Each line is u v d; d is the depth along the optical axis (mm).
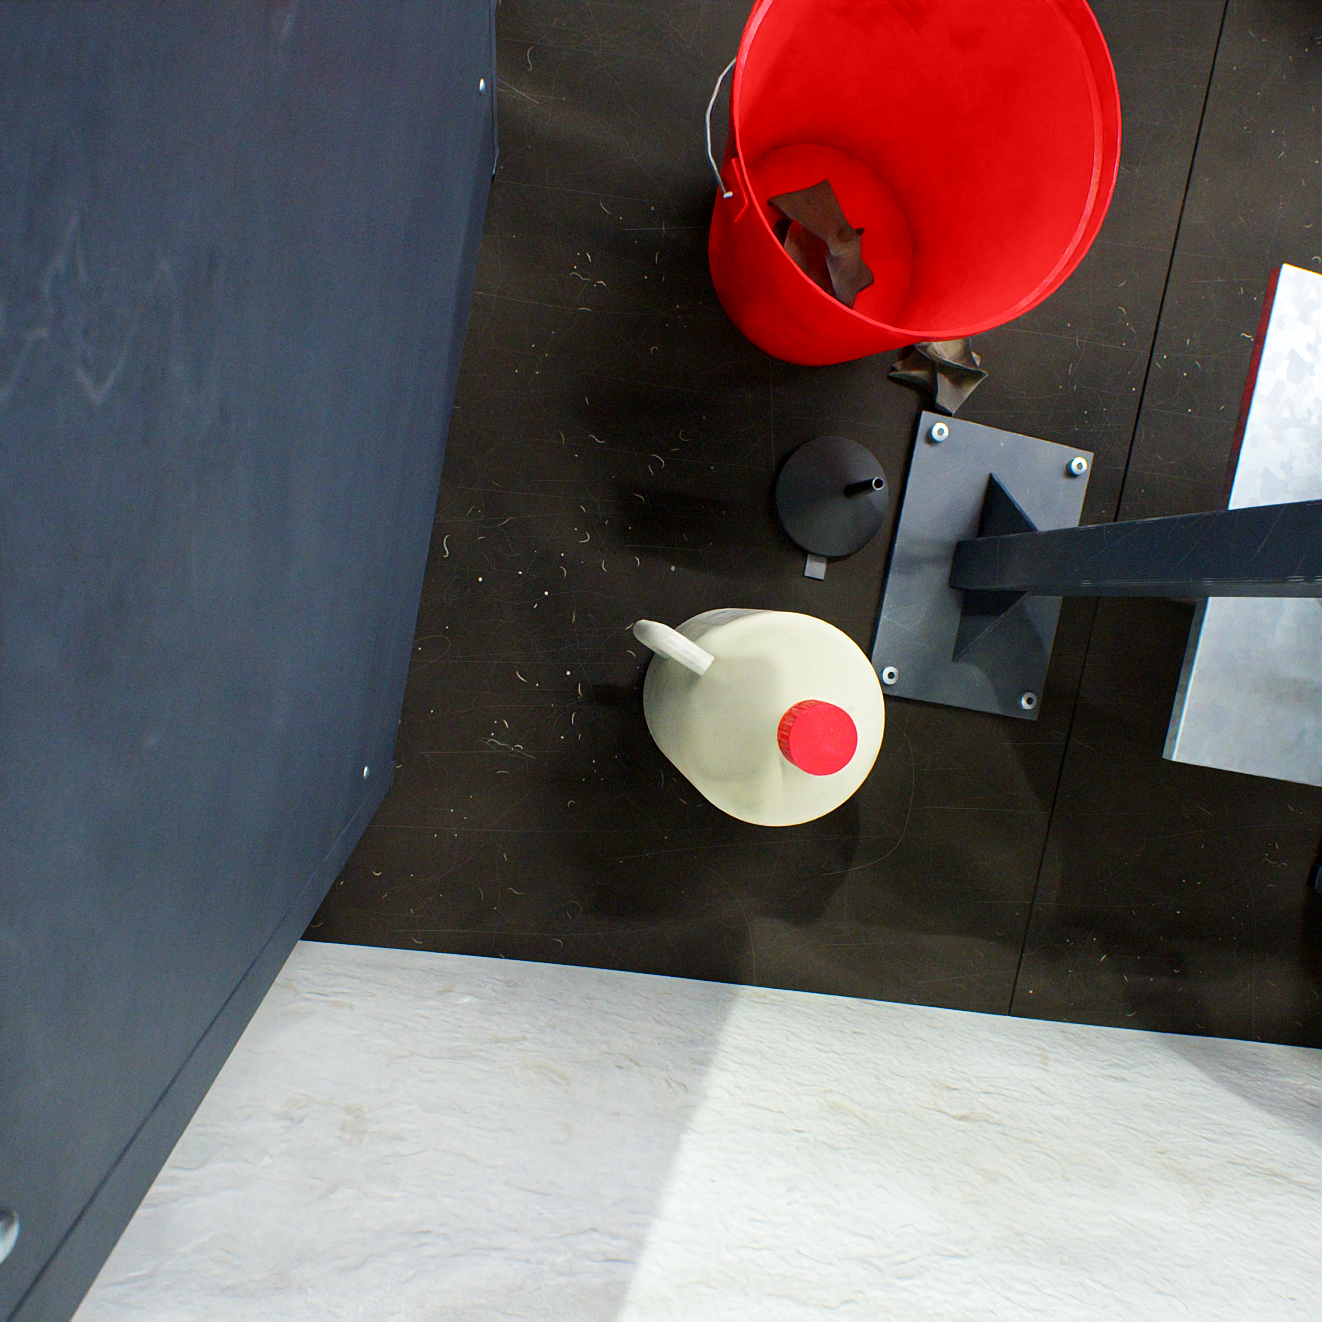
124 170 150
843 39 702
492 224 794
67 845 174
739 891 896
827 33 689
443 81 447
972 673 906
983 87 708
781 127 793
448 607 818
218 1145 531
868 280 849
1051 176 685
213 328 202
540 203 800
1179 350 928
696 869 885
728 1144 613
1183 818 982
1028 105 688
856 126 804
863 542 868
